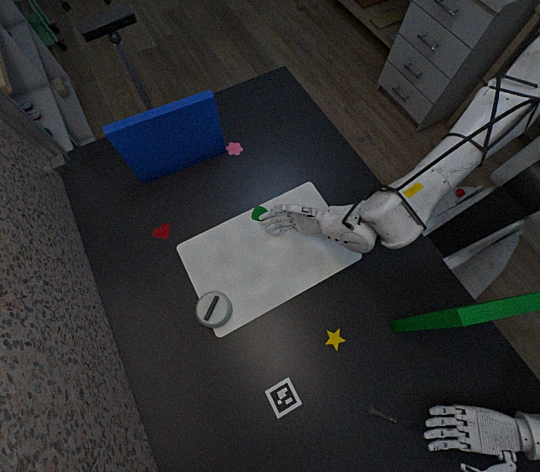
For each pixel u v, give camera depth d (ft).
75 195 2.665
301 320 2.254
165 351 2.163
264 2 7.957
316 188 2.704
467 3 4.183
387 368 2.125
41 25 7.144
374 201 1.750
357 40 7.372
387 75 6.120
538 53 1.593
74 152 2.850
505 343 2.194
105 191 2.683
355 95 6.640
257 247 2.472
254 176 2.751
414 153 6.028
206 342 2.189
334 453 1.925
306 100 3.123
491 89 1.670
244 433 1.967
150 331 2.216
